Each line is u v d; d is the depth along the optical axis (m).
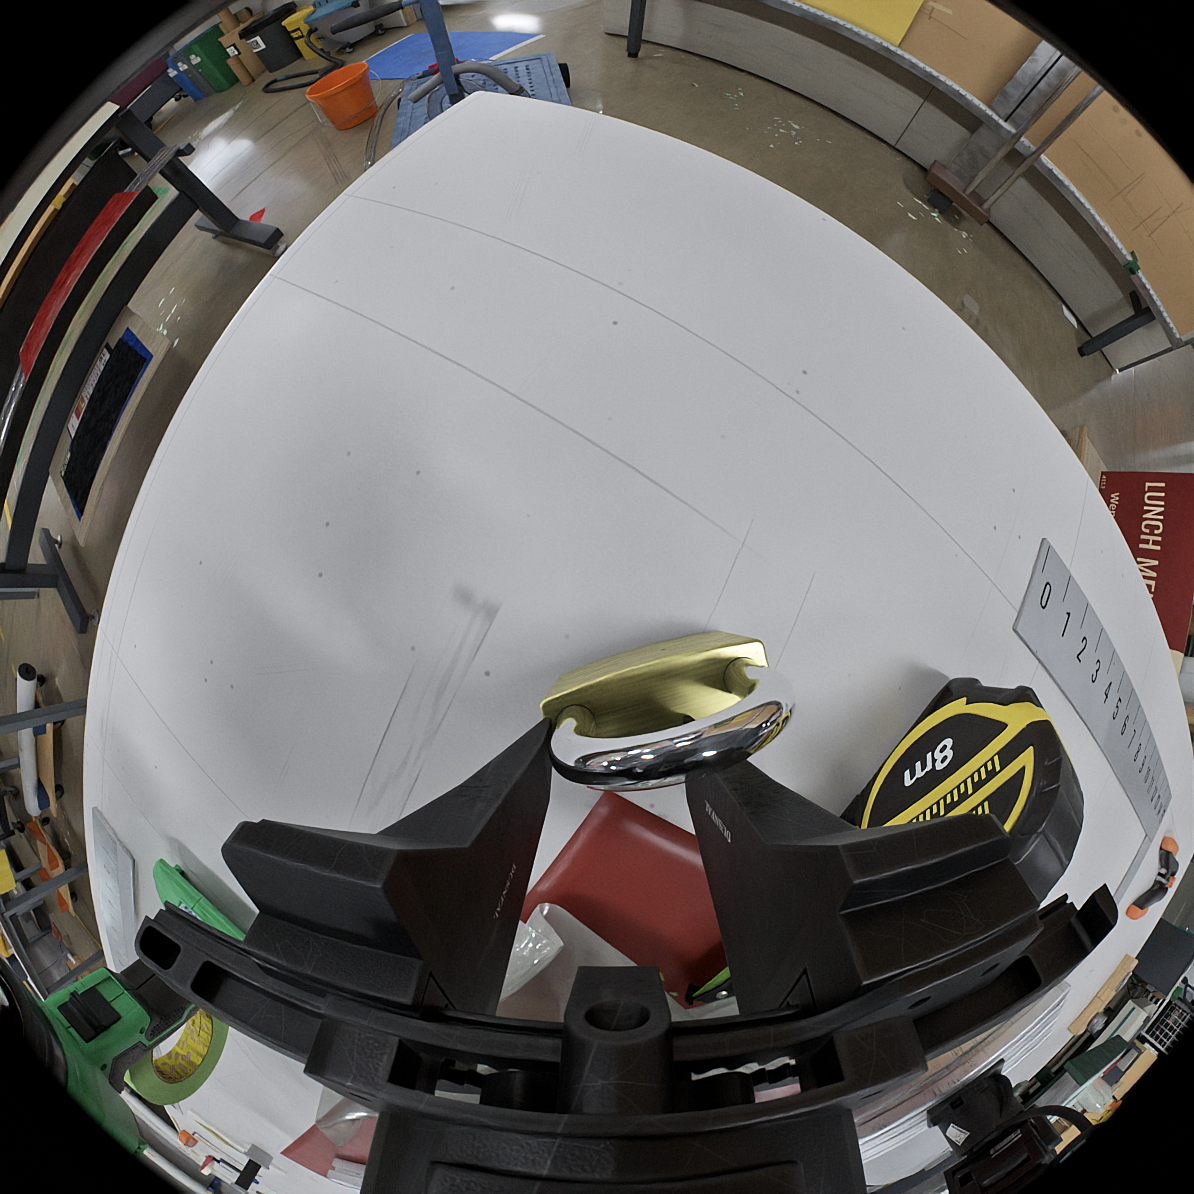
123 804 0.158
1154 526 0.647
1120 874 0.159
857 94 0.815
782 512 0.155
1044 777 0.082
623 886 0.157
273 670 0.157
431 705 0.157
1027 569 0.155
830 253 0.153
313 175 0.993
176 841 0.158
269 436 0.155
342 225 0.153
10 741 1.037
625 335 0.154
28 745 0.817
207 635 0.156
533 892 0.157
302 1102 0.163
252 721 0.157
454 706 0.157
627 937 0.157
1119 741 0.154
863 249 0.153
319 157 0.991
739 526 0.155
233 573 0.156
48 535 0.923
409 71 0.974
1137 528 0.717
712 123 0.990
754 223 0.153
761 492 0.155
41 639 1.023
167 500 0.155
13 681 1.029
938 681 0.156
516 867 0.088
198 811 0.158
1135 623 0.156
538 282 0.154
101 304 0.594
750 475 0.155
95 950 1.062
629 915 0.157
